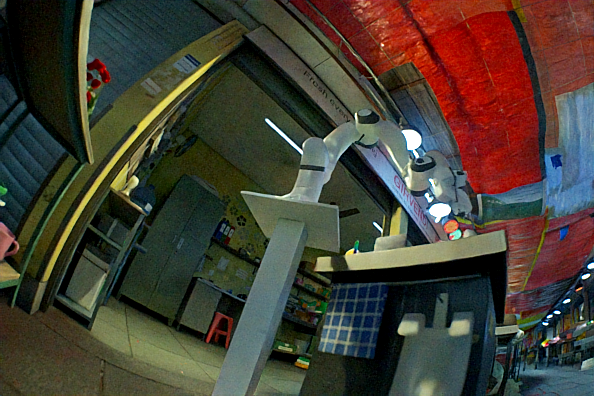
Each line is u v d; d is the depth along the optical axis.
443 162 0.806
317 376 0.737
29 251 0.422
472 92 1.671
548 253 2.993
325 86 2.158
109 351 0.690
